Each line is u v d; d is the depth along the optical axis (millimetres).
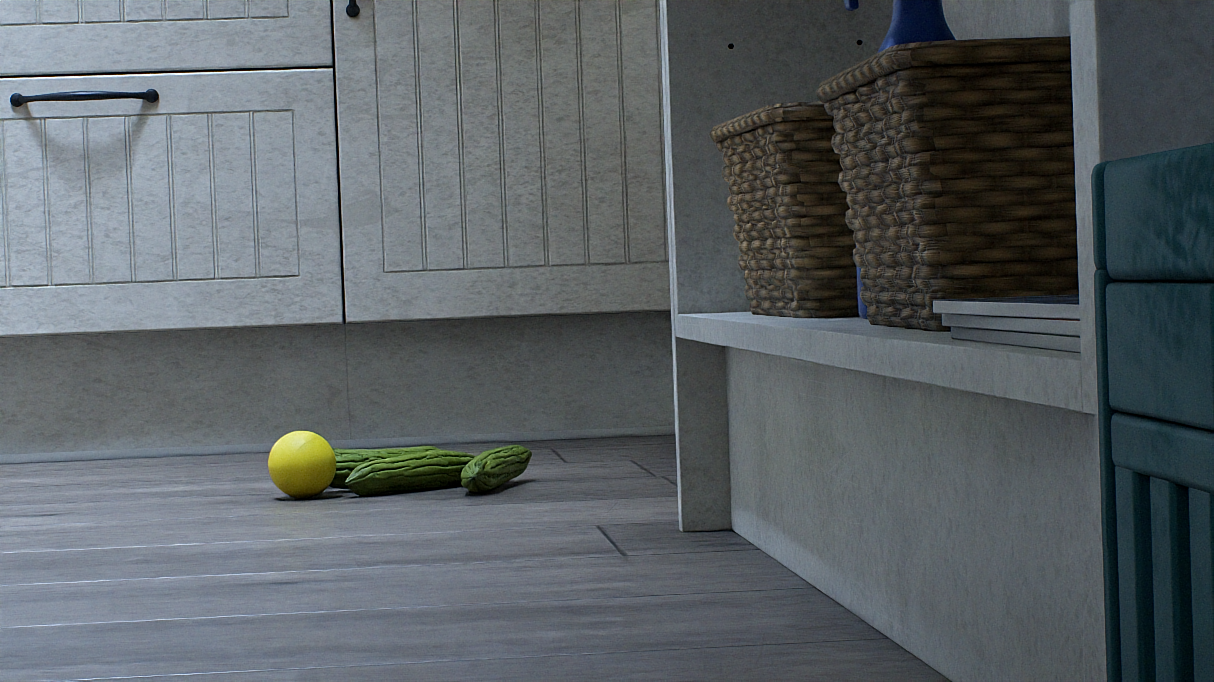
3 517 2491
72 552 2133
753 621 1567
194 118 3219
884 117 1351
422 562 1959
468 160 3251
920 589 1382
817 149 1716
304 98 3231
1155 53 867
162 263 3220
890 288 1430
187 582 1886
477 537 2131
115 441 3290
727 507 2112
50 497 2711
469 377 3329
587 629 1559
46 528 2358
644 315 3348
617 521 2221
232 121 3223
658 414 3353
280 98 3228
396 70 3240
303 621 1645
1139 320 707
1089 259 888
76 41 3203
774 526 1883
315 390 3312
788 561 1825
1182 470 670
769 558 1899
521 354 3334
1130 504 729
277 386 3307
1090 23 871
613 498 2446
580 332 3341
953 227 1285
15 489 2839
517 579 1827
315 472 2553
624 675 1377
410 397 3323
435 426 3327
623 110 3269
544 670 1405
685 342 2106
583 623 1586
